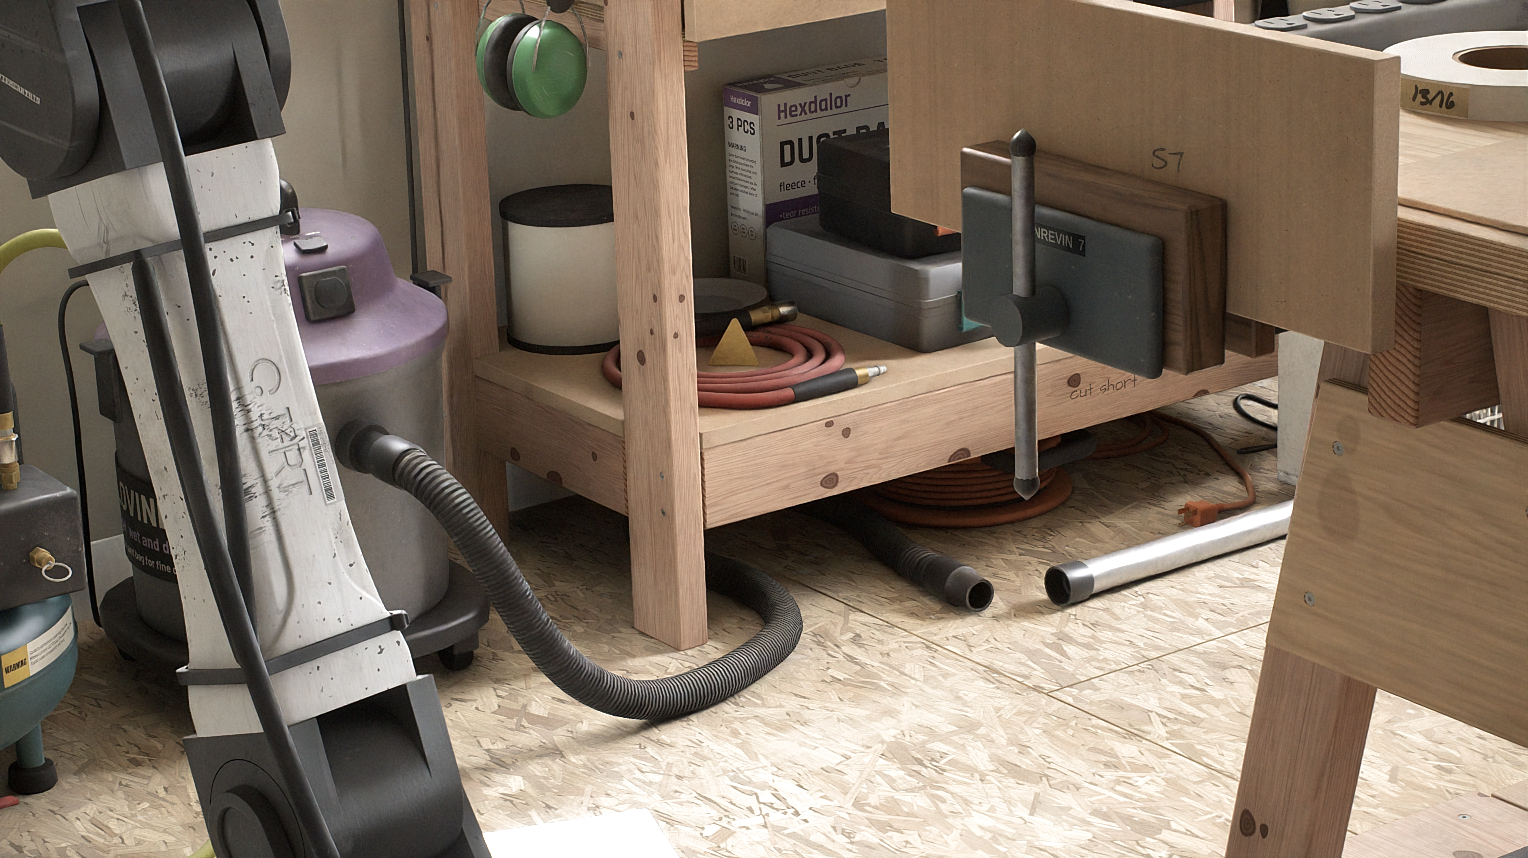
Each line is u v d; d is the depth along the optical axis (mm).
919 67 2098
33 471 3229
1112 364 1935
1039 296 1951
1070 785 3245
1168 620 3645
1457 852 2337
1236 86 1868
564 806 3239
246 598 1129
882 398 3687
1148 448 4188
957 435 3762
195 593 1176
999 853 3107
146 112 1135
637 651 3612
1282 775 2117
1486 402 1922
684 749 3359
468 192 3791
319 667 1160
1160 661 3535
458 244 3814
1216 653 3551
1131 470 4121
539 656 3308
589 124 4010
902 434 3716
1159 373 1913
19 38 1132
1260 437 4225
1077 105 1982
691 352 3523
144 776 3341
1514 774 3234
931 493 3952
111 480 3751
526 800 3255
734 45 4105
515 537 3968
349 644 1167
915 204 2130
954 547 3885
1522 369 1881
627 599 3761
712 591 3776
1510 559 1901
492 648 3635
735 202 4074
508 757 3355
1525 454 1875
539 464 3767
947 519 3938
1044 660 3549
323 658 1161
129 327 1165
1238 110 1871
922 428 3730
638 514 3615
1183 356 1902
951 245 3838
